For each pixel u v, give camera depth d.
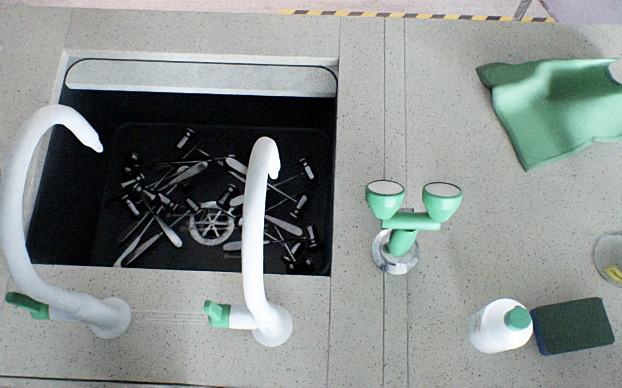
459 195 0.665
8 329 0.809
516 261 0.837
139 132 1.190
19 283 0.567
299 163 1.136
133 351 0.796
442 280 0.828
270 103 1.105
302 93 0.976
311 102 1.094
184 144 1.156
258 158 0.584
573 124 0.873
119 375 0.785
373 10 2.084
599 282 0.825
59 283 0.831
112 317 0.773
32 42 0.979
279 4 2.098
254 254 0.557
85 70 0.989
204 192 1.141
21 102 0.938
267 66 0.989
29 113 0.931
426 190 0.673
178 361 0.791
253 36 0.980
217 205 1.103
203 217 1.112
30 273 0.567
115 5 2.102
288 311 0.814
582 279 0.827
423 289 0.823
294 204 1.130
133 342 0.801
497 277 0.829
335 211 0.867
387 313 0.812
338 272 0.833
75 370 0.788
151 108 1.143
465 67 0.954
